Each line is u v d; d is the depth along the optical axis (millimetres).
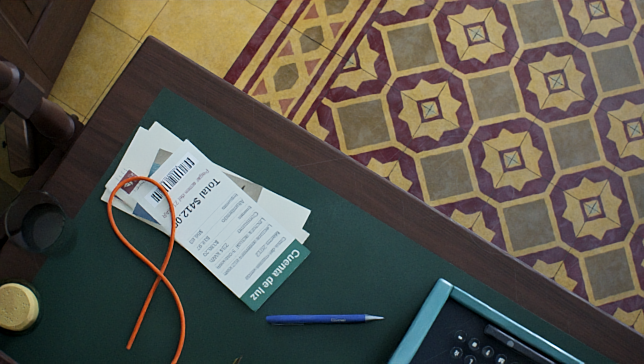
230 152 1281
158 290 1233
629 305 1969
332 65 2113
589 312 1221
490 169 2050
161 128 1286
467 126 2075
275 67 2112
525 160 2054
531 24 2136
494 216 2023
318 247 1247
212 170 1269
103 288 1233
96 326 1220
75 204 1263
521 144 2064
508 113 2082
